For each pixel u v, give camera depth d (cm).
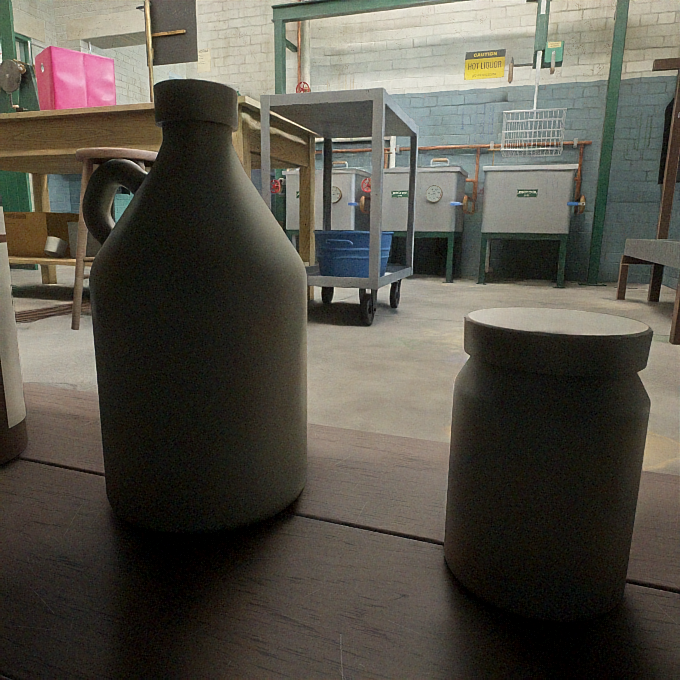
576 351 20.8
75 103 240.9
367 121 220.1
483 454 23.1
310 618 23.4
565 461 21.3
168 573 26.3
